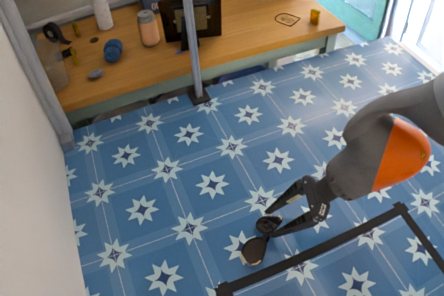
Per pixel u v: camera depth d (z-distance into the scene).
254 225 0.852
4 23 0.745
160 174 0.969
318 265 0.773
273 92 1.158
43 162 0.793
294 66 1.243
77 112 1.142
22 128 0.708
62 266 0.670
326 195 0.723
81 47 1.286
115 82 1.126
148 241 0.840
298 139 1.021
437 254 0.758
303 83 1.180
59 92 1.117
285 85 1.178
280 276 0.764
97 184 0.959
